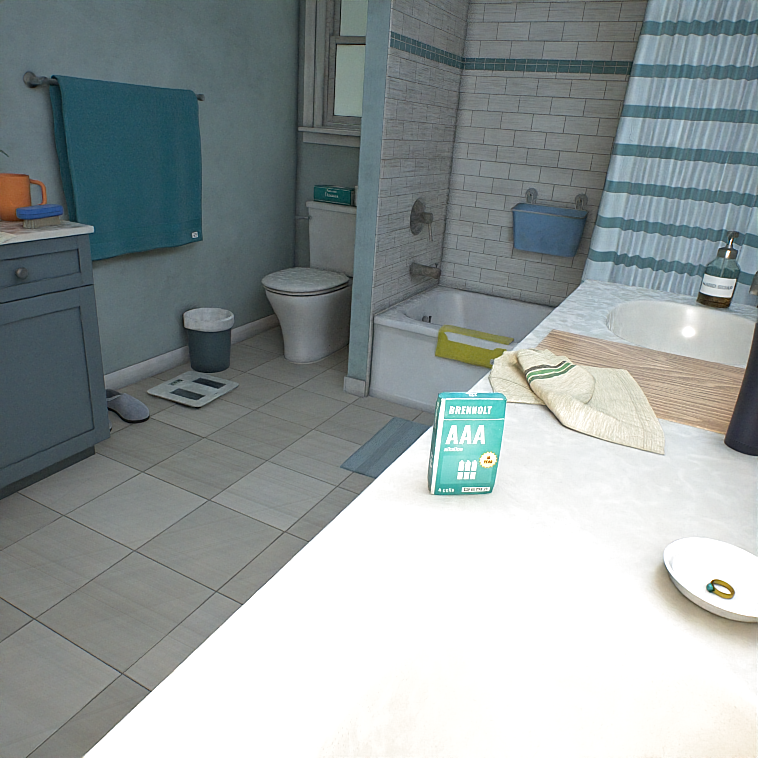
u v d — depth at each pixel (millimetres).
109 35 2322
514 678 468
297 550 1806
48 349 1858
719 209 1944
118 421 2466
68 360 1930
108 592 1597
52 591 1586
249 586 1654
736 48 1803
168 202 2640
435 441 566
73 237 1836
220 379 2869
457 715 460
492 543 526
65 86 2115
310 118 3402
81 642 1443
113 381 2713
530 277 3092
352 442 2442
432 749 449
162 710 358
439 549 513
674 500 611
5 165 2095
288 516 1957
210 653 398
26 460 1872
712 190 1935
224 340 2963
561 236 2846
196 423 2498
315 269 3277
